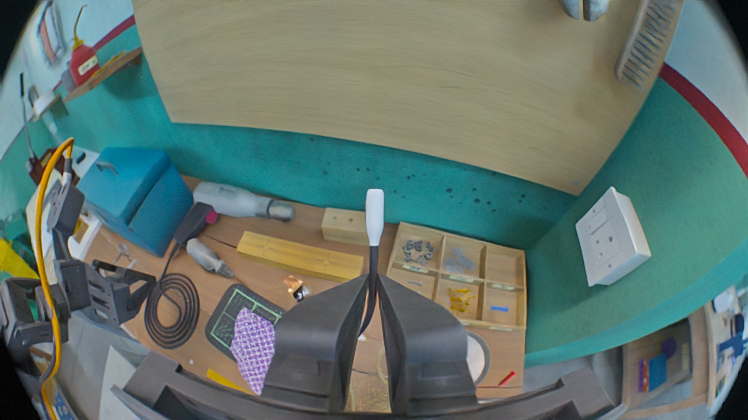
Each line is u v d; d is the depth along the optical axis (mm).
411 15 194
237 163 468
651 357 696
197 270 400
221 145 432
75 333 639
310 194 495
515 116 252
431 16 191
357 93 282
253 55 255
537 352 337
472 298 405
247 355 303
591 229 238
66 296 76
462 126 285
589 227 242
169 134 435
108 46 225
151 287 206
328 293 96
